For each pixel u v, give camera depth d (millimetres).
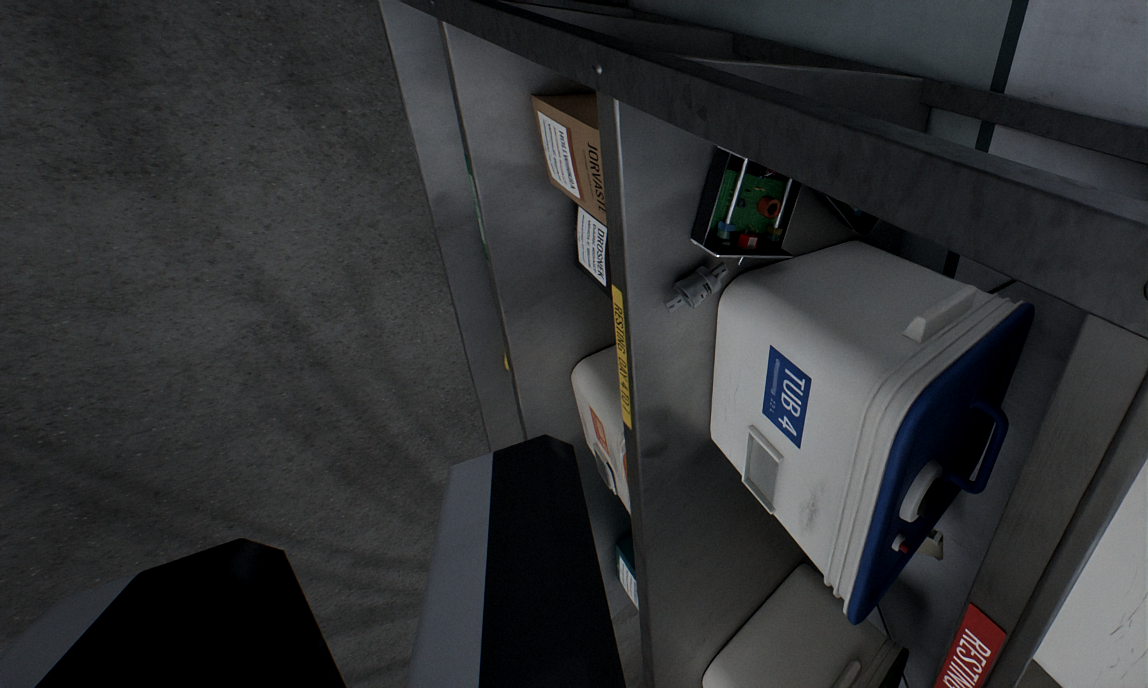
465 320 1009
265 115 769
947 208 178
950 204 177
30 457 716
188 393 816
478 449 1250
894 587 1016
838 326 420
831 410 386
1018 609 208
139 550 840
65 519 763
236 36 720
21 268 653
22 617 766
